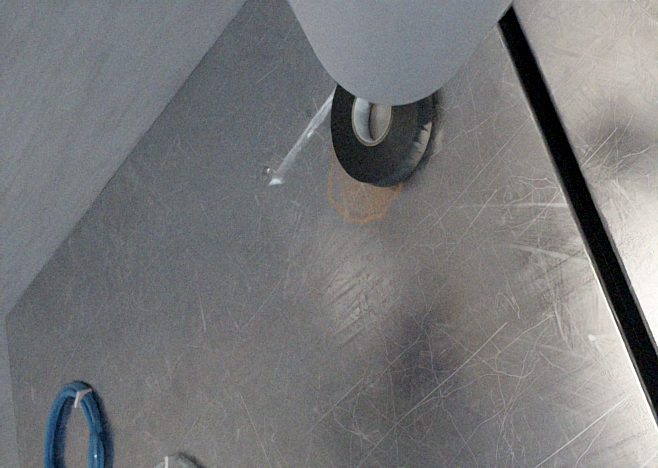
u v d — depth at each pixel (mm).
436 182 384
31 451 732
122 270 622
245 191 504
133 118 590
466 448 359
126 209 625
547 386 330
